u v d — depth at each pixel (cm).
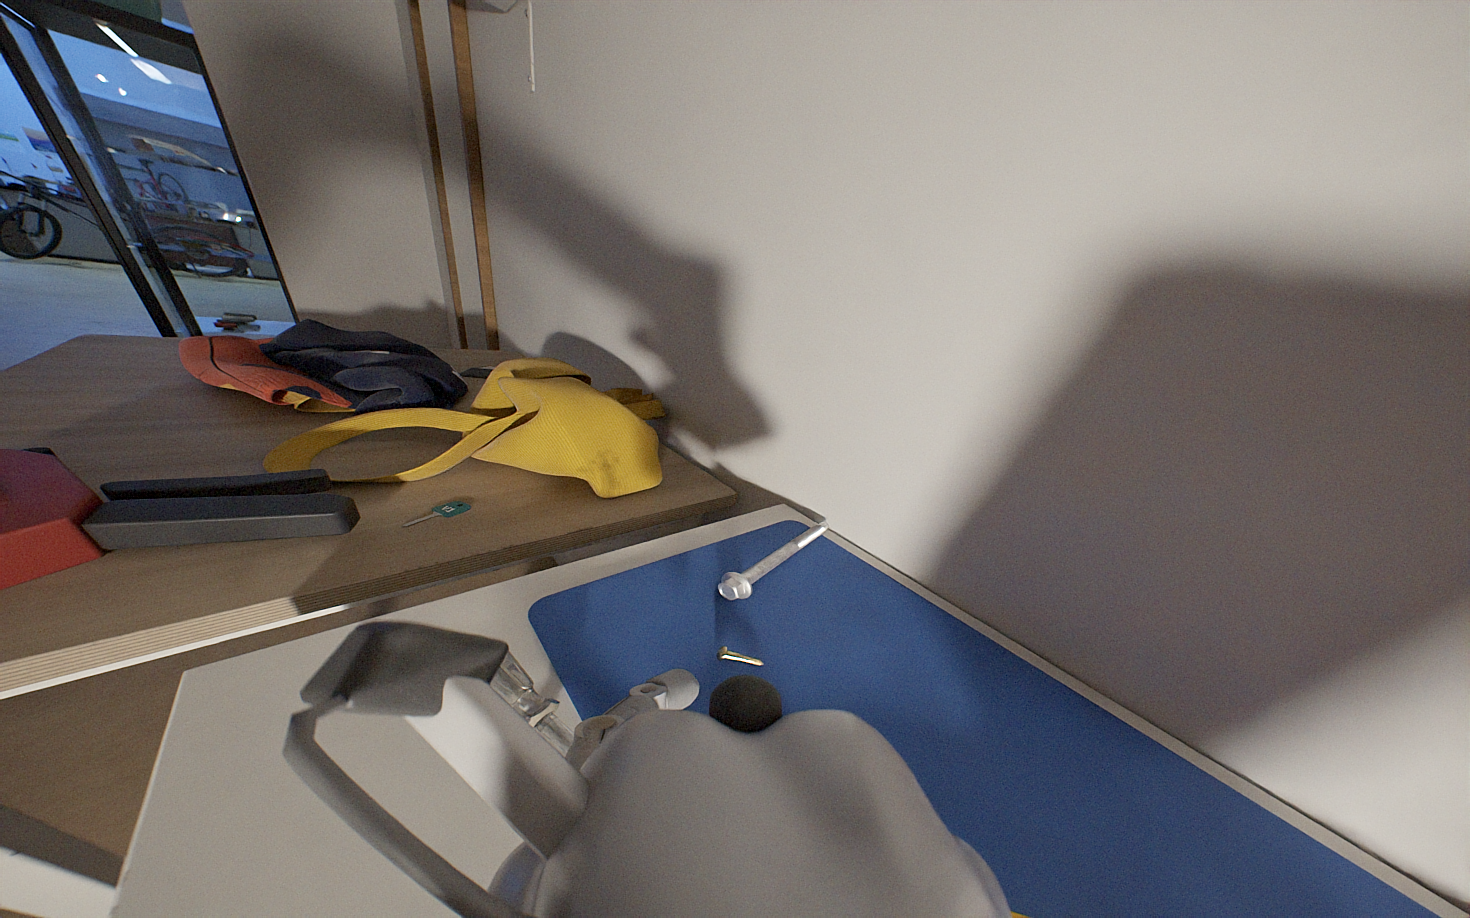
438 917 13.0
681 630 25.2
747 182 38.6
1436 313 15.6
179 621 22.5
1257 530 20.1
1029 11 21.9
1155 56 19.2
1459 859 17.9
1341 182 16.4
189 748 16.0
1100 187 21.4
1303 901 17.0
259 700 18.0
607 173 56.0
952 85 25.2
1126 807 19.5
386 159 136.7
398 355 59.8
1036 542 27.3
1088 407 23.8
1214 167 18.6
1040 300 24.3
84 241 482.8
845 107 30.3
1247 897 16.8
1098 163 21.3
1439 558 16.7
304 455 40.1
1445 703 17.3
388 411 46.5
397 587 29.0
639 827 6.6
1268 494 19.6
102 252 494.0
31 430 37.1
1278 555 19.8
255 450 40.0
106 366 53.2
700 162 42.5
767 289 39.7
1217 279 19.3
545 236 76.5
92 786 62.3
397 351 71.4
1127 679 25.3
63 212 464.8
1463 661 16.8
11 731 66.9
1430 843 18.4
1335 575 18.6
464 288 128.5
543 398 37.6
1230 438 20.1
